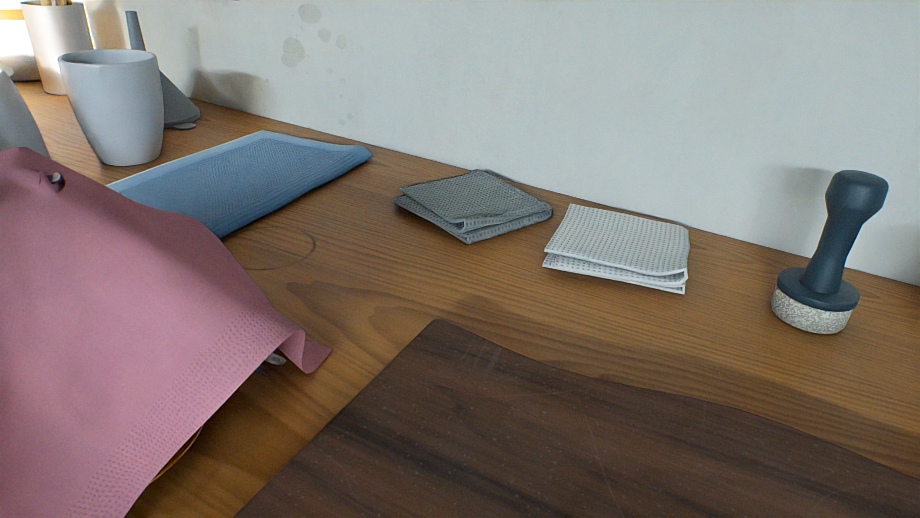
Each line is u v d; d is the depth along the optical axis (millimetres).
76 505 217
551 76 553
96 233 213
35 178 212
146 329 215
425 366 305
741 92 475
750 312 411
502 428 269
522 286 425
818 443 272
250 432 287
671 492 242
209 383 220
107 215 221
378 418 270
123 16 853
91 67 528
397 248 466
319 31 676
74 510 216
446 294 409
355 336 361
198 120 742
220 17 751
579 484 243
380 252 458
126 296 213
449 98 620
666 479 248
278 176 561
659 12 484
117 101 548
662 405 289
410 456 251
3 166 211
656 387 334
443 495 234
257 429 289
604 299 415
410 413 274
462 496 235
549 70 552
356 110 693
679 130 512
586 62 531
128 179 531
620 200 565
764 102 470
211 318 221
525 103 577
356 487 236
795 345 378
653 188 544
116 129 561
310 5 669
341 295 401
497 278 433
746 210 508
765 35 452
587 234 478
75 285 207
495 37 567
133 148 579
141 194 508
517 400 286
